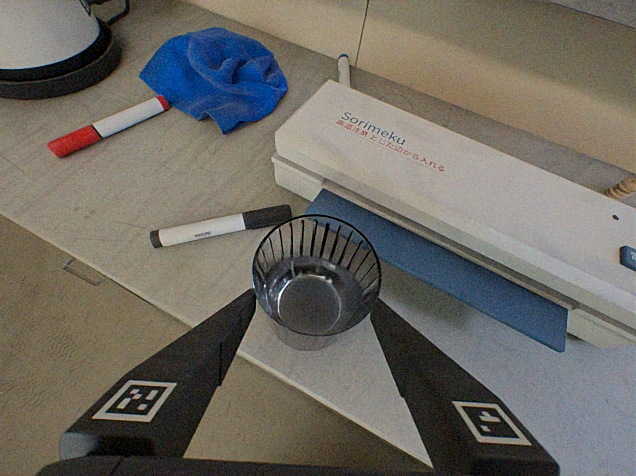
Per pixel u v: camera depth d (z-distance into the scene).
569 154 0.393
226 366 0.118
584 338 0.255
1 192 0.285
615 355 0.261
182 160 0.325
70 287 1.095
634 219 0.239
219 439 0.909
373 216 0.262
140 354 1.006
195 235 0.267
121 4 0.475
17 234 1.179
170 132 0.345
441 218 0.230
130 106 0.360
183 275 0.260
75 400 0.924
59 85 0.347
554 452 0.219
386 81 0.437
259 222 0.280
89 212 0.283
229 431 0.922
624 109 0.344
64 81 0.347
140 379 0.083
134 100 0.366
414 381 0.105
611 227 0.233
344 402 0.223
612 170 0.385
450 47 0.376
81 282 1.108
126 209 0.288
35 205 0.281
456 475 0.059
